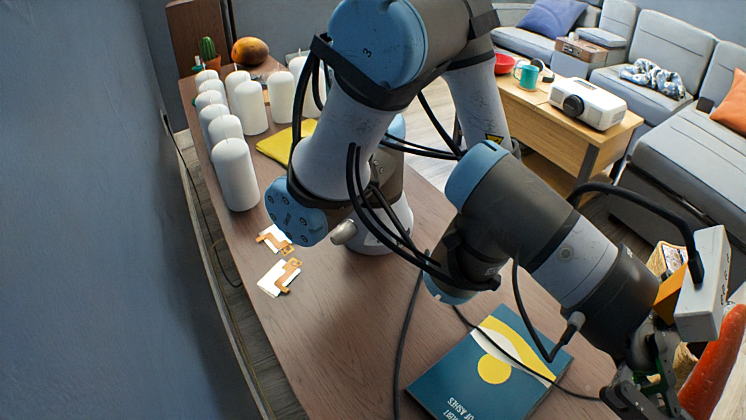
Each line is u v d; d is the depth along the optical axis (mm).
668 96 1644
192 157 1950
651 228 1306
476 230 276
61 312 164
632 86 1715
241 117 844
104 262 274
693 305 151
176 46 1252
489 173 258
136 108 749
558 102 1338
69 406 129
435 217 643
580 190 241
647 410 179
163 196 811
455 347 438
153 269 458
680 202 1147
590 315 221
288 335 466
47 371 124
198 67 984
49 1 245
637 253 1363
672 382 187
